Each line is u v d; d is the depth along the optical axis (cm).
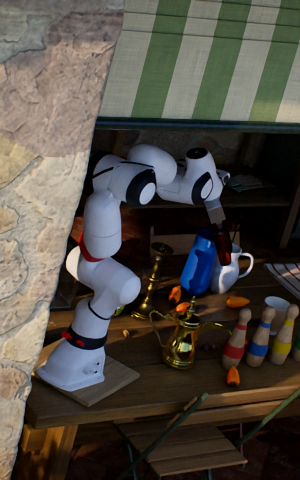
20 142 274.6
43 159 280.2
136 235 686.8
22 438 432.2
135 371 403.0
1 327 297.0
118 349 416.4
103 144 692.1
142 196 360.0
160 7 300.1
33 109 272.2
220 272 466.4
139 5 296.8
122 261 653.9
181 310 444.2
